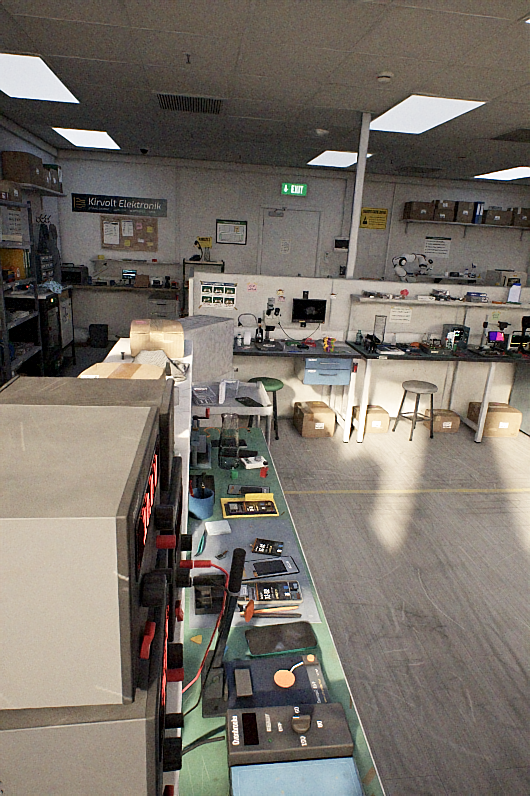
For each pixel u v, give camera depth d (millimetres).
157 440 409
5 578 266
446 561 2688
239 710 879
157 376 1081
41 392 535
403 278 6898
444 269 7926
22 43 2937
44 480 297
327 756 830
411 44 2625
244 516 1564
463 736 1724
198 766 822
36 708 304
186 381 1537
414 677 1950
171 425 551
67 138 5920
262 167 7103
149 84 3602
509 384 4883
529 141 4682
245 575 1287
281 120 4453
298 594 1224
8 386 549
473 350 4315
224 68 3167
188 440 1101
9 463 315
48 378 586
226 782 800
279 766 807
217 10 2361
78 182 6914
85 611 277
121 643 285
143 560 335
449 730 1743
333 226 7515
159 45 2843
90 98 4082
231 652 1051
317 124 4514
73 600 274
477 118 4006
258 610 1162
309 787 779
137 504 297
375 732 1720
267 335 4096
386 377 4701
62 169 6842
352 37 2579
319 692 954
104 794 314
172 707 476
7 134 5087
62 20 2571
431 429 4402
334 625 2192
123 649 287
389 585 2471
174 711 472
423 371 4729
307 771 802
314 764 813
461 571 2611
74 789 310
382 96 3565
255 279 4276
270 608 1171
